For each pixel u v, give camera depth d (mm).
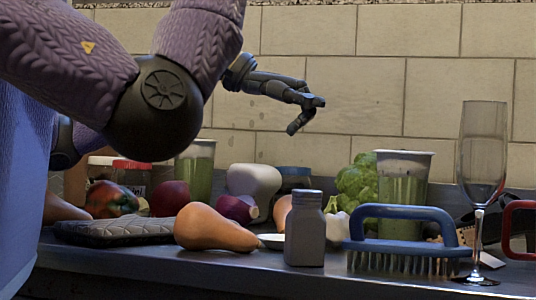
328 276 1088
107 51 748
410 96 1702
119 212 1481
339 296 1081
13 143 865
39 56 734
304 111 1353
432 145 1684
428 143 1687
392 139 1715
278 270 1114
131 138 751
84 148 1444
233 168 1623
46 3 748
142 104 741
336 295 1082
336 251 1319
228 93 1855
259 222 1644
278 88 1346
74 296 1278
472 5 1655
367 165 1526
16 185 908
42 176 1110
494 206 1624
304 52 1788
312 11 1782
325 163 1770
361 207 1150
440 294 1032
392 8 1716
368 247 1133
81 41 742
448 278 1107
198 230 1220
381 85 1724
